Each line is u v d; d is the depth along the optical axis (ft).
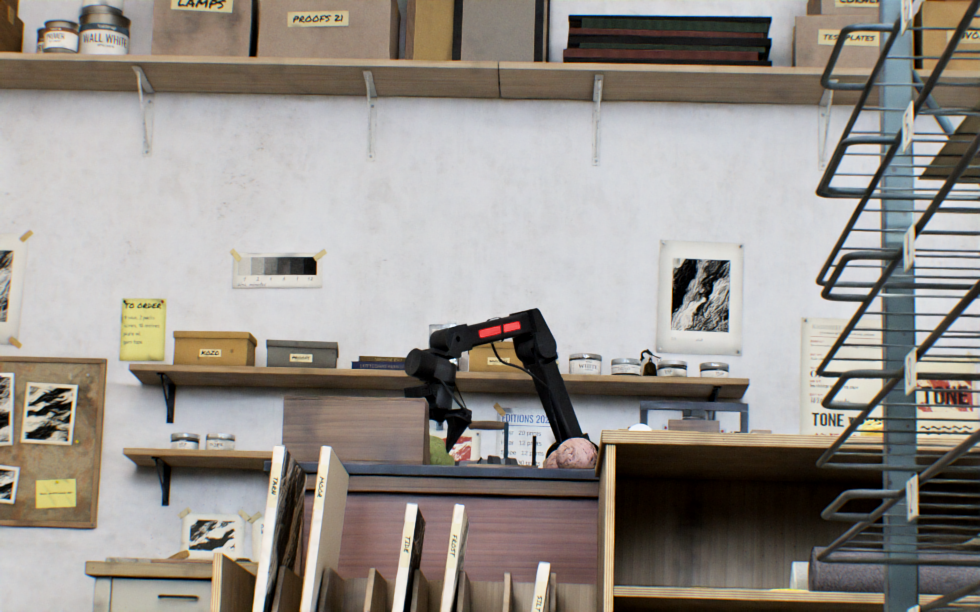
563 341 23.989
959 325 23.894
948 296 5.511
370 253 24.256
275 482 13.312
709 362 23.233
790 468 14.096
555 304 24.076
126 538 23.692
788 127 24.407
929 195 6.672
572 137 24.458
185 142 24.580
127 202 24.458
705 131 24.426
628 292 24.079
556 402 16.636
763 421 23.744
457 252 24.229
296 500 14.221
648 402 15.761
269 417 23.915
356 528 15.075
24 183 24.539
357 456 15.155
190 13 23.844
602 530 13.587
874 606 13.283
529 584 14.612
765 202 24.240
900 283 6.620
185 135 24.597
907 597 6.582
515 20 24.186
